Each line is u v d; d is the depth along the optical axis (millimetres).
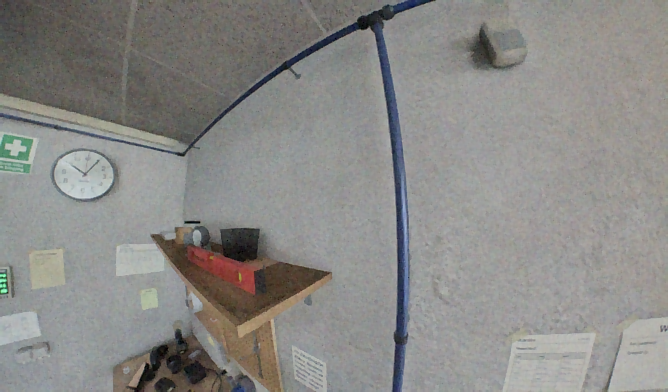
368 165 340
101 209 570
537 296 173
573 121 158
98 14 168
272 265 402
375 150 335
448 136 267
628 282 98
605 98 125
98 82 348
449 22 264
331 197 378
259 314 184
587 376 101
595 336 110
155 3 217
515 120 209
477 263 229
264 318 189
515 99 208
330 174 384
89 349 375
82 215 482
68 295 367
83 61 250
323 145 402
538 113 189
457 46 258
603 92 126
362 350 306
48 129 326
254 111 594
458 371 211
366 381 291
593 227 139
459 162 256
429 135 284
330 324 351
